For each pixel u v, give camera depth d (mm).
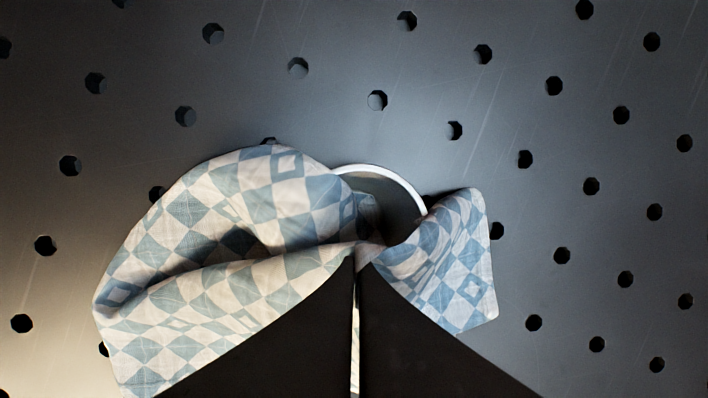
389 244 188
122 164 188
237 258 197
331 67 193
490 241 212
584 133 211
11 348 193
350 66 194
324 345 68
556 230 216
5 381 195
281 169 152
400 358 65
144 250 180
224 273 157
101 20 180
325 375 60
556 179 212
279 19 188
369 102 209
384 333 73
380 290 95
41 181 185
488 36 199
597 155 213
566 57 205
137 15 181
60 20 178
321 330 74
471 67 200
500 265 215
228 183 161
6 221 186
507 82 203
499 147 207
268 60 189
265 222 154
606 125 211
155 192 199
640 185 218
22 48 178
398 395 55
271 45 189
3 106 180
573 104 208
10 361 194
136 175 189
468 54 199
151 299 171
